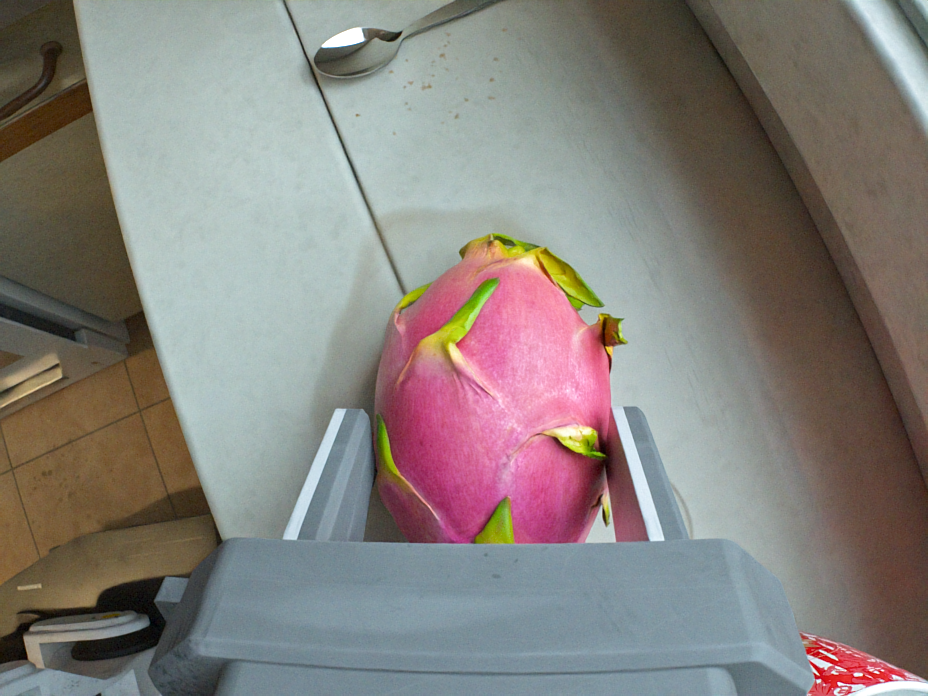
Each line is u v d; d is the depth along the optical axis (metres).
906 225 0.162
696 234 0.240
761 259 0.238
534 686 0.087
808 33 0.166
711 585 0.097
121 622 0.806
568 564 0.103
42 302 0.865
